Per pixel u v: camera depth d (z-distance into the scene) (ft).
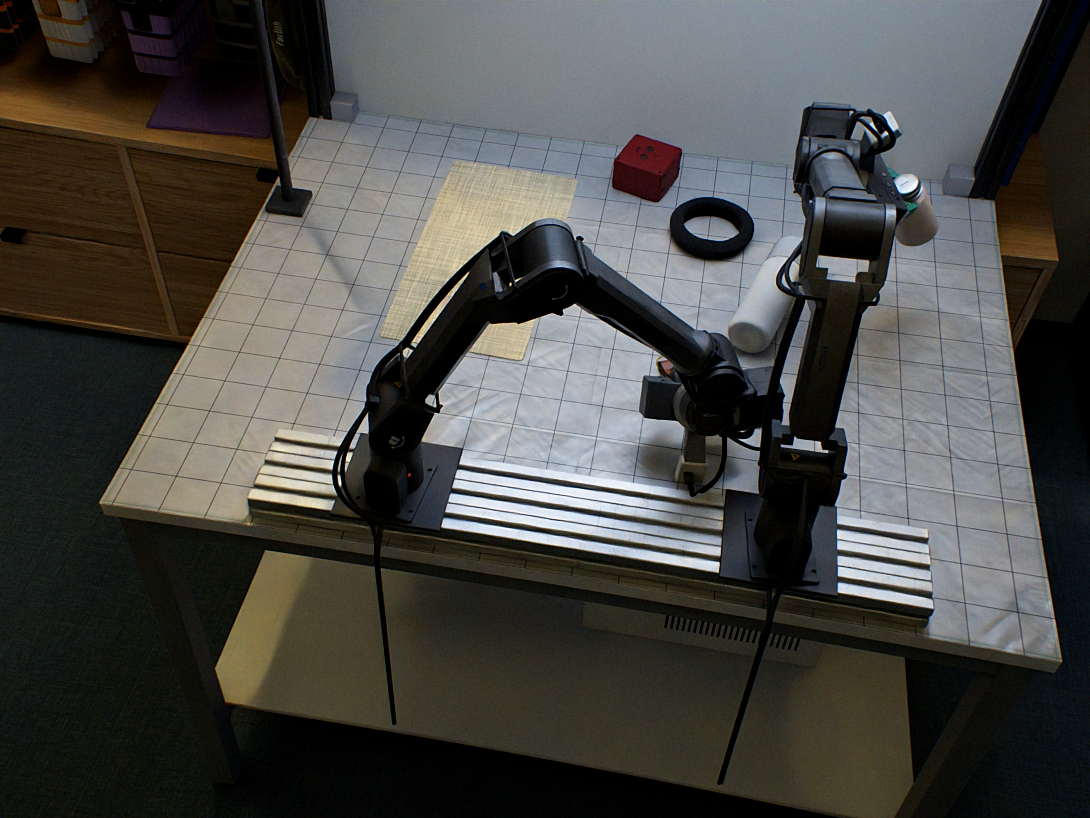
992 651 4.634
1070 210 8.803
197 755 7.073
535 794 6.960
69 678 7.397
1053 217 8.865
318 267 6.013
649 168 6.368
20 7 7.811
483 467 4.975
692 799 6.976
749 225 6.198
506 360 5.604
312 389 5.433
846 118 5.029
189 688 6.117
